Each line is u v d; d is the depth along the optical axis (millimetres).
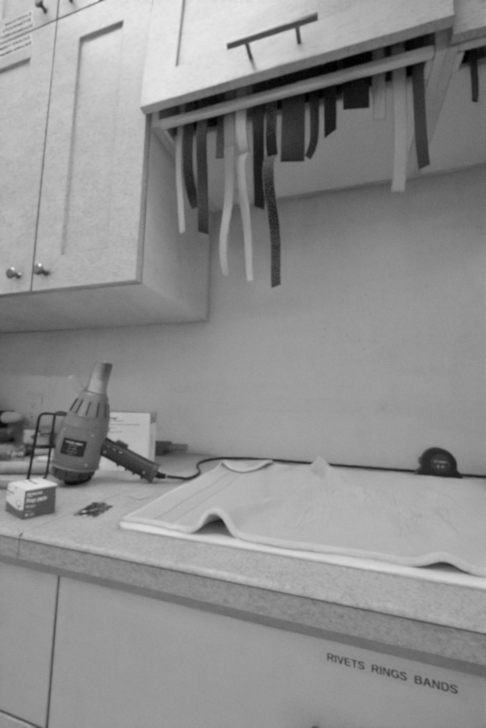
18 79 937
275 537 393
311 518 468
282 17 669
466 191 897
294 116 709
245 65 663
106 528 437
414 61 619
